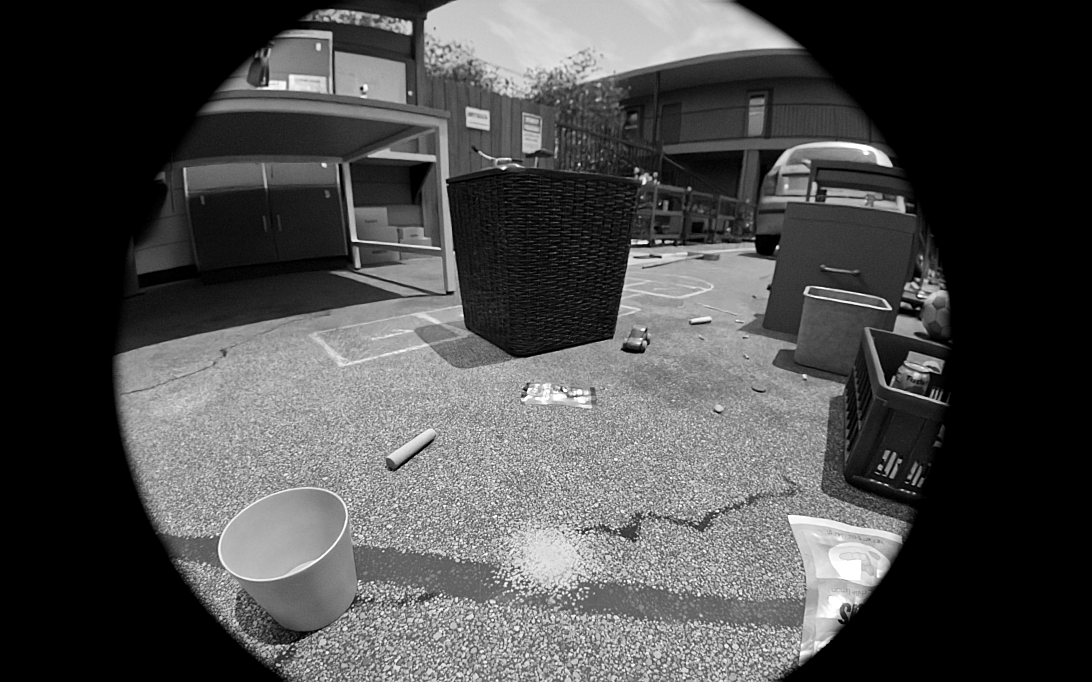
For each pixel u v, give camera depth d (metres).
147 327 1.234
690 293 1.848
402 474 0.518
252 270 2.296
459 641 0.299
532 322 0.929
